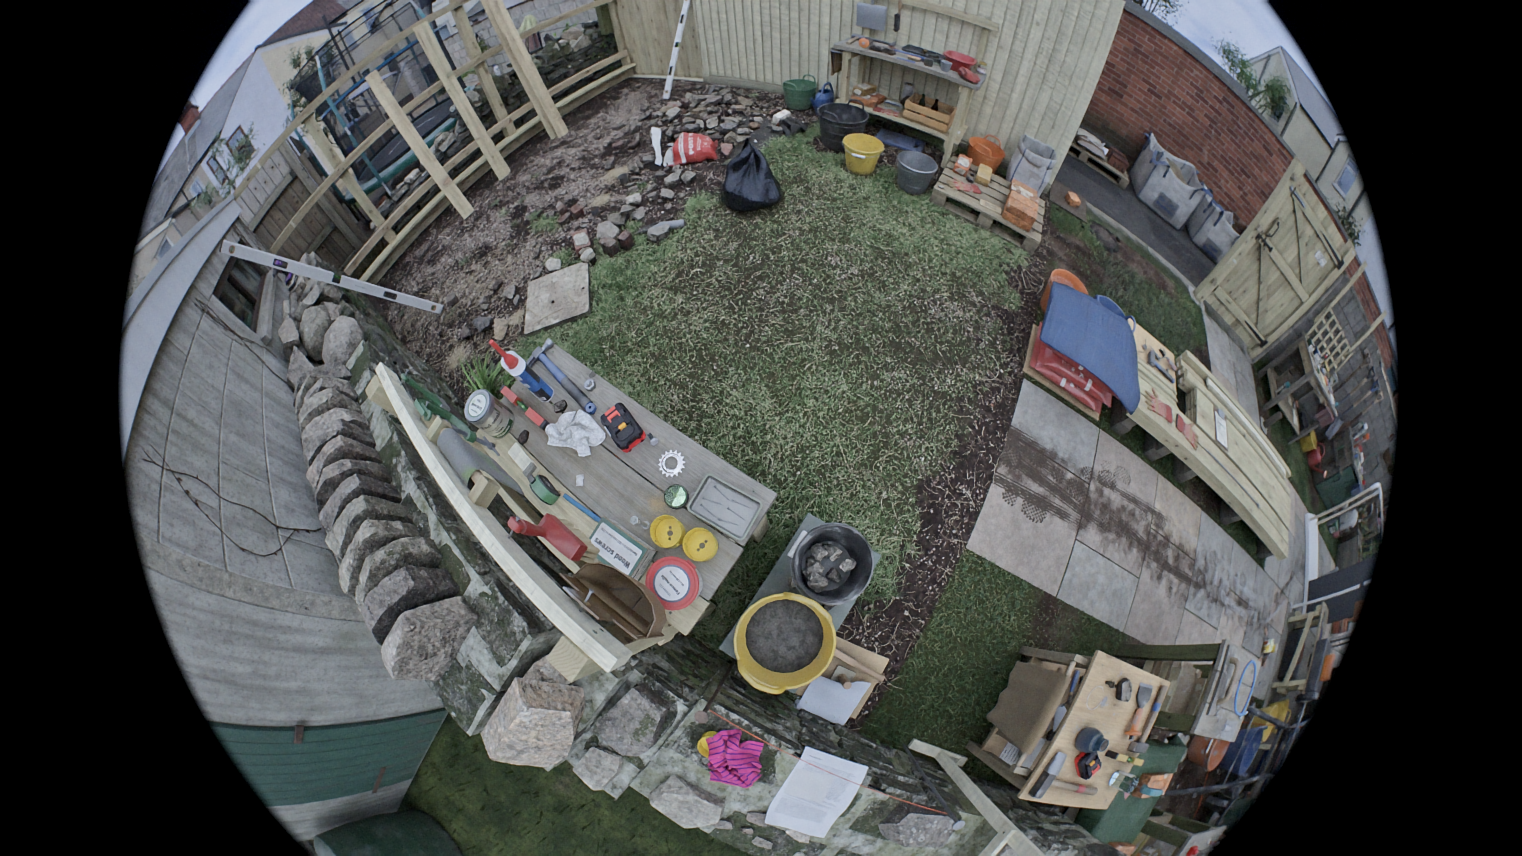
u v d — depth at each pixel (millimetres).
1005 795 788
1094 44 1230
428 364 1998
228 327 530
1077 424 1625
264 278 1081
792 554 1116
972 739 1055
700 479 944
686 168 2617
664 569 758
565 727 567
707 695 927
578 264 2180
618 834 902
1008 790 844
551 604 435
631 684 819
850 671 1240
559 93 3344
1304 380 908
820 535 1191
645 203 2456
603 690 723
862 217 2287
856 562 1187
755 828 674
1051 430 1625
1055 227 2280
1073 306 1487
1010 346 1842
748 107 2980
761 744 811
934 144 2693
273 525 447
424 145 2122
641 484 944
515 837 798
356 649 600
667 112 2949
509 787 959
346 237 2281
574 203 2540
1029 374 1751
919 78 2373
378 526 611
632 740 695
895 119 2446
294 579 419
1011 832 419
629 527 898
